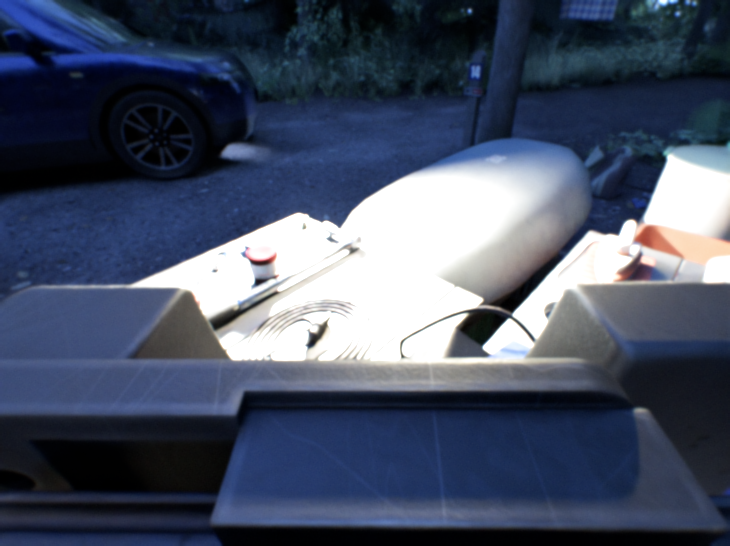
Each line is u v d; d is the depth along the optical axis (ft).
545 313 2.328
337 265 2.940
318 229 3.437
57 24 8.935
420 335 2.286
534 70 22.883
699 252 4.003
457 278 3.687
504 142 6.124
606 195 9.175
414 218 4.011
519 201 4.329
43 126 9.354
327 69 24.799
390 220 4.055
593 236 3.092
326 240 3.268
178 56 9.988
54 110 9.242
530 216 4.286
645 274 2.630
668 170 4.271
